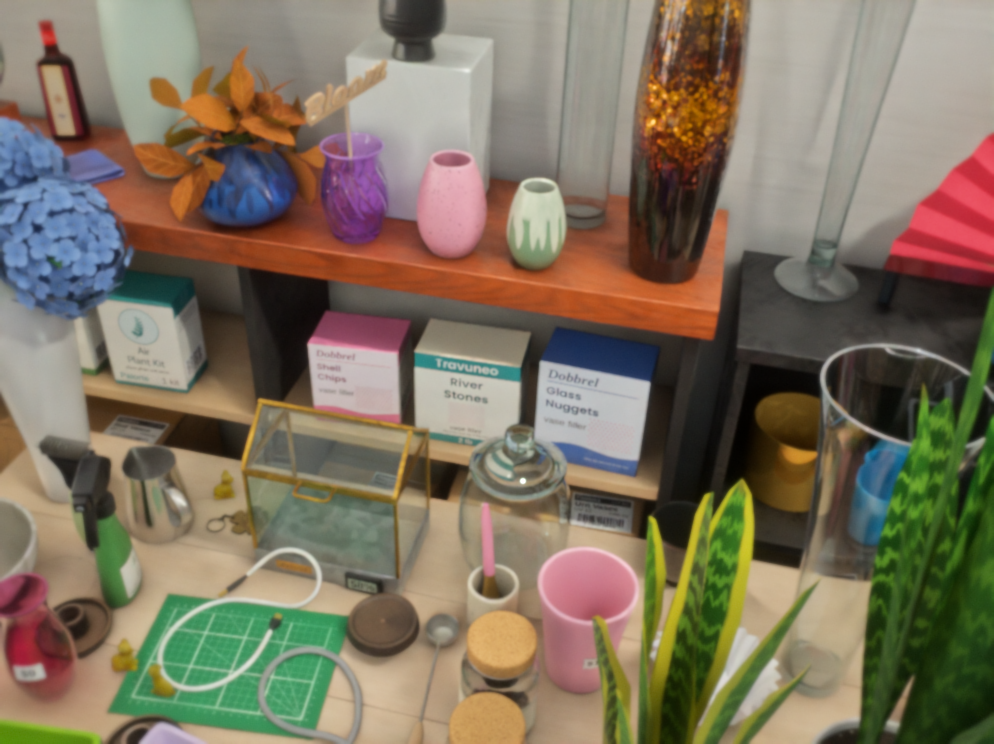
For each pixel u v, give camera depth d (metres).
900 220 1.342
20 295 1.109
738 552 0.829
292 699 1.129
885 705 0.871
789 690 0.762
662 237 1.159
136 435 1.639
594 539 1.354
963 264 1.182
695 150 1.082
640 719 0.828
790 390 1.513
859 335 1.232
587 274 1.218
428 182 1.181
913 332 1.242
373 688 1.147
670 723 0.870
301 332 1.530
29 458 1.452
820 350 1.202
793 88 1.276
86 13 1.458
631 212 1.179
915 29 1.201
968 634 0.740
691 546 0.777
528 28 1.314
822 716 1.136
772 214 1.381
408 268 1.230
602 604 1.162
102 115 1.554
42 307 1.123
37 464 1.338
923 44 1.208
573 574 1.150
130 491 1.281
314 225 1.300
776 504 1.435
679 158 1.090
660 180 1.115
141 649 1.179
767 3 1.224
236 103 1.177
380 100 1.228
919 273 1.176
